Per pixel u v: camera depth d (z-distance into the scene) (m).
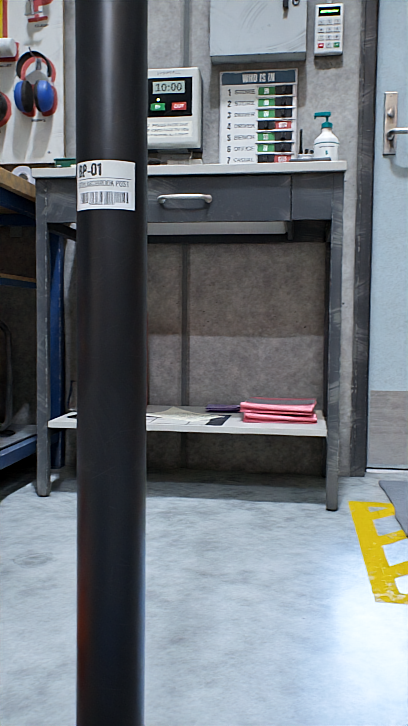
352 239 2.197
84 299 0.588
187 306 2.297
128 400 0.590
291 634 1.105
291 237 2.138
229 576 1.350
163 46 2.250
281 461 2.269
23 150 2.301
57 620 1.149
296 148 2.206
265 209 1.799
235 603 1.222
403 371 2.292
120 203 0.577
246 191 1.804
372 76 2.155
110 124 0.572
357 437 2.223
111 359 0.583
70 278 2.340
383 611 1.197
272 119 2.197
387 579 1.344
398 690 0.944
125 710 0.605
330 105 2.184
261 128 2.205
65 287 2.344
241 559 1.446
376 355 2.302
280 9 2.118
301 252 2.222
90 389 0.588
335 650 1.054
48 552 1.481
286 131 2.195
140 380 0.600
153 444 2.329
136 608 0.608
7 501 1.891
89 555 0.597
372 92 2.158
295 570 1.386
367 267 2.189
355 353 2.203
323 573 1.372
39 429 1.925
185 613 1.179
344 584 1.316
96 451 0.589
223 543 1.549
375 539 1.589
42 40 2.271
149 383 2.320
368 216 2.180
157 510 1.812
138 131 0.584
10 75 2.293
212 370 2.286
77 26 0.582
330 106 2.184
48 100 2.212
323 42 2.154
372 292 2.293
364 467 2.225
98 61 0.569
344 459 2.239
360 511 1.821
